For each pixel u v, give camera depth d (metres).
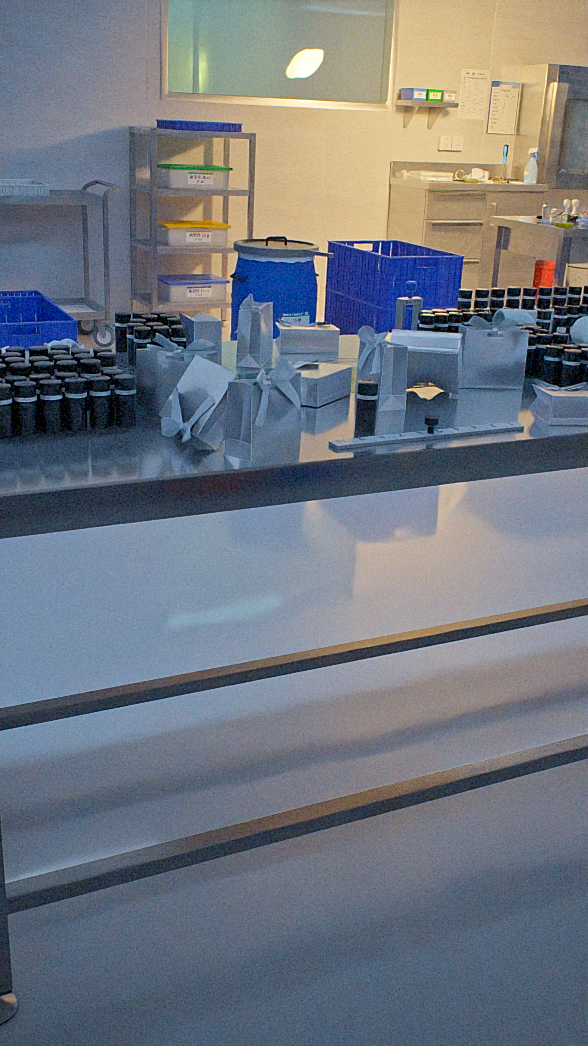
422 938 1.683
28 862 1.809
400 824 1.953
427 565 3.101
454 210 6.400
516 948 1.671
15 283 5.877
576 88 6.667
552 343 1.899
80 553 3.069
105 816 1.936
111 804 1.970
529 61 6.779
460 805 2.016
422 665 2.528
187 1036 1.484
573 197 7.299
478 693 2.416
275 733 2.222
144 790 2.015
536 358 1.890
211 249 5.802
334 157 6.432
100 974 1.583
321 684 2.422
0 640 2.551
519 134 6.886
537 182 6.828
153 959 1.616
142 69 5.768
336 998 1.560
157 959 1.616
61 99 5.644
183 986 1.568
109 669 2.443
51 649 2.521
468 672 2.506
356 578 2.990
